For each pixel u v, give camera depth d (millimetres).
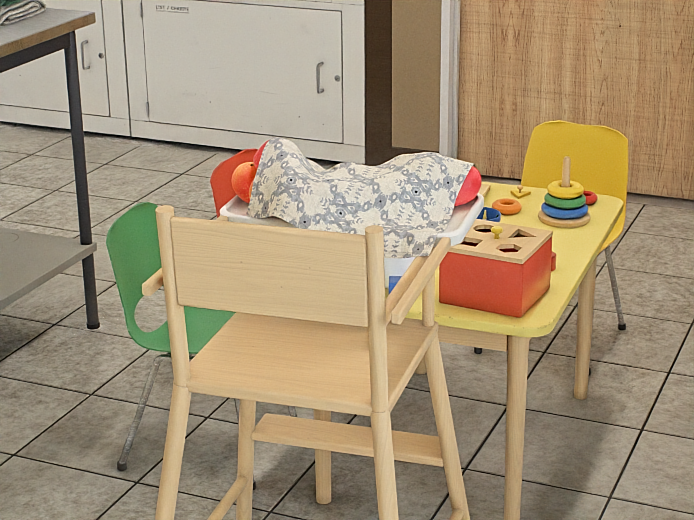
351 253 2065
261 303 2150
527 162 3753
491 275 2652
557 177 3738
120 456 3129
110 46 5363
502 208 3180
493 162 4999
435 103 4923
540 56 4797
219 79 5222
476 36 4862
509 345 2704
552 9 4725
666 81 4659
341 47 4988
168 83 5314
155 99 5361
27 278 3536
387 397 2173
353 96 5037
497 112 4928
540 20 4754
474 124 4977
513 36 4810
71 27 3475
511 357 2708
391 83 4966
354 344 2386
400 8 4851
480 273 2662
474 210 2488
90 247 3748
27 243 3766
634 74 4692
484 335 2722
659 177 4781
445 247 2332
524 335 2625
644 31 4630
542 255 2714
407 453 2612
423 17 4830
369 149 5089
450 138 4980
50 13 3544
